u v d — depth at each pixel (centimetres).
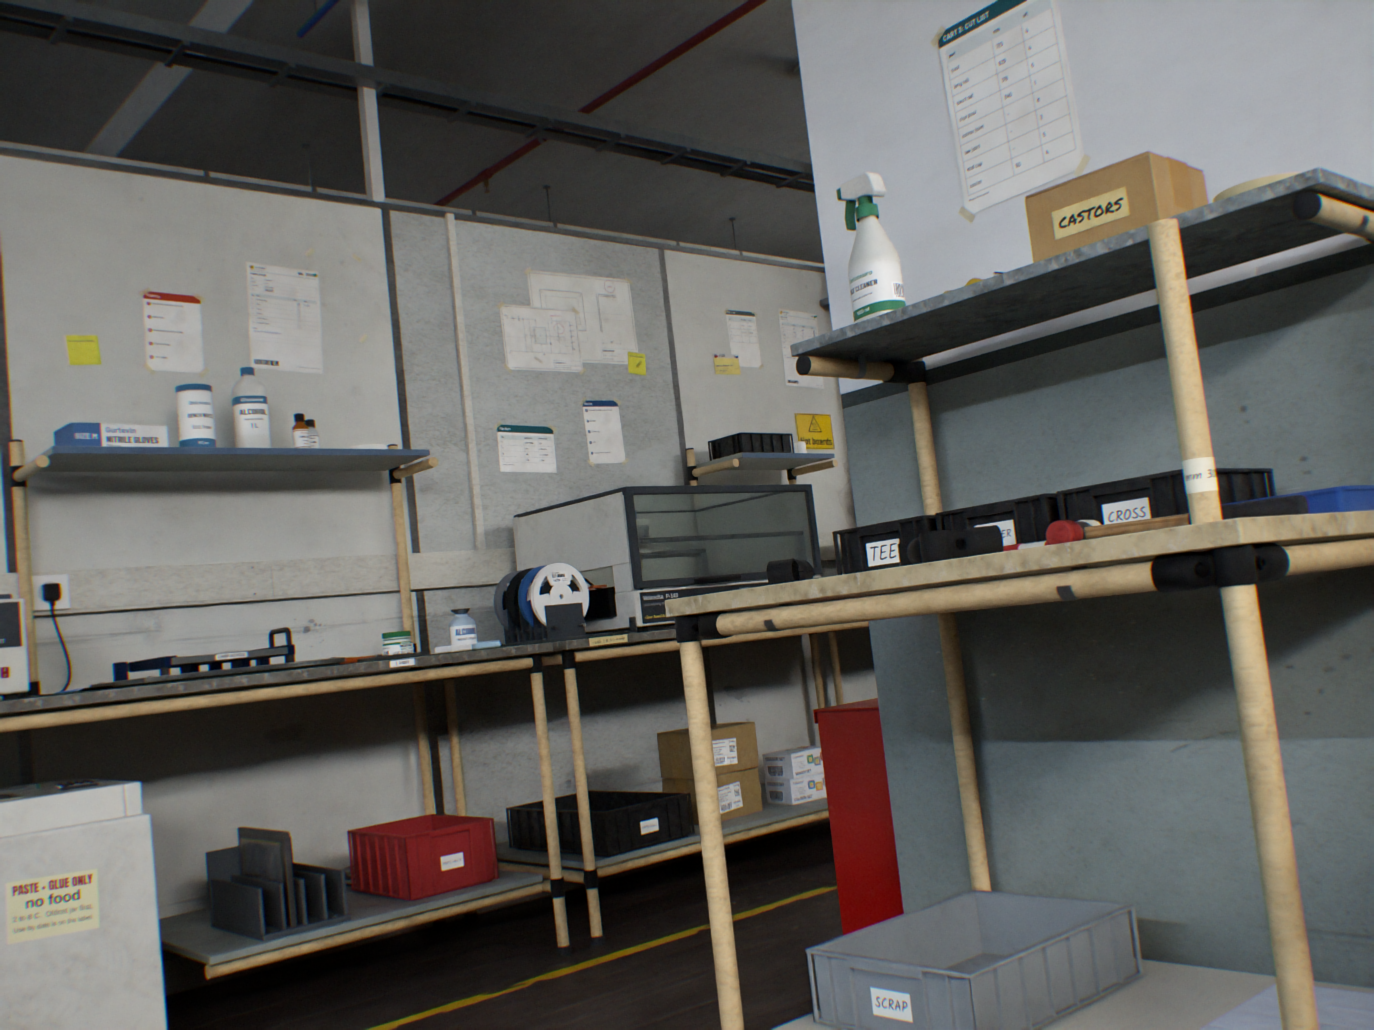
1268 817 105.8
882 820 230.3
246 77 370.7
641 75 476.4
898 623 208.4
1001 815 194.1
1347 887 155.8
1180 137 169.9
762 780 447.3
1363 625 153.8
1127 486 146.9
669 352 447.1
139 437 301.6
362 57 387.0
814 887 352.8
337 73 374.9
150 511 324.5
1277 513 125.3
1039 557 121.1
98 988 240.8
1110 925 159.9
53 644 305.2
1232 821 166.7
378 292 375.9
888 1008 150.1
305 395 356.4
